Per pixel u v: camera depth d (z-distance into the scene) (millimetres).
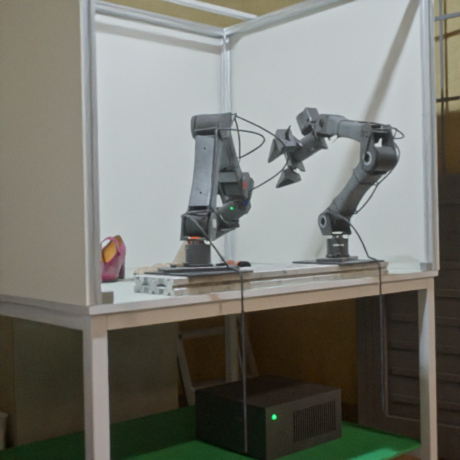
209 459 2121
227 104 2934
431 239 2206
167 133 2766
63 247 1463
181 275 1598
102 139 2572
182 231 1698
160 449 2226
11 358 2533
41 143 1529
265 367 3675
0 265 1703
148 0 3366
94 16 1415
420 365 2225
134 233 2659
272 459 2099
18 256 1626
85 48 1401
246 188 2016
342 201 1973
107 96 2588
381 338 1930
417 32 2265
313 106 2605
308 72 2621
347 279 1933
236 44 2918
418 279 2169
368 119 2418
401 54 2312
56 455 2189
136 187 2667
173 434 2384
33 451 2233
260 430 2101
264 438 2089
